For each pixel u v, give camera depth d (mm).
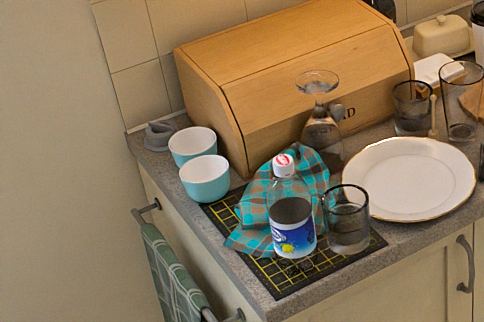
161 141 1766
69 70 1696
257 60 1706
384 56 1778
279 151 1703
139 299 2071
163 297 1875
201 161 1661
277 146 1694
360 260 1510
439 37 1980
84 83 1727
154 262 1782
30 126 1704
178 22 1773
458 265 1741
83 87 1729
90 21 1673
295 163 1663
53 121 1727
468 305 1831
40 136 1727
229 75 1666
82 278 1948
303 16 1838
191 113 1820
